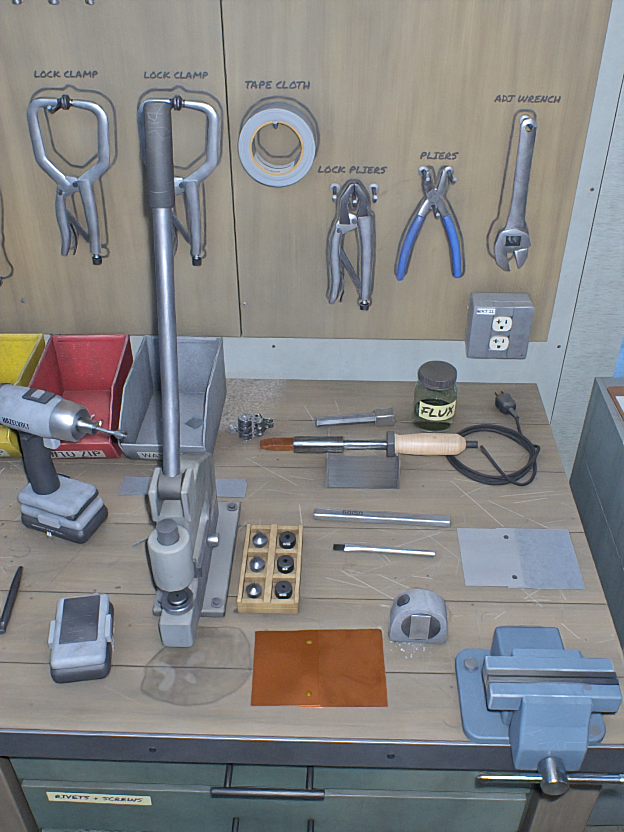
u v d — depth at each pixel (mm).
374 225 1383
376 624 1123
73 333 1527
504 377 1601
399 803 1177
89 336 1481
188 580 1007
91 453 1374
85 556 1222
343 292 1435
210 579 1168
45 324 1517
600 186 1370
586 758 992
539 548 1235
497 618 1131
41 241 1417
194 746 999
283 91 1257
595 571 1199
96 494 1252
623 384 1544
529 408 1517
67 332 1526
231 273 1445
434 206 1344
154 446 1332
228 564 1191
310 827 1200
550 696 890
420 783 1143
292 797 1090
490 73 1232
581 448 1641
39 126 1270
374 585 1178
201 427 1464
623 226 1408
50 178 1349
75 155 1325
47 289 1473
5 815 1217
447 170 1324
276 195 1357
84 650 1035
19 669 1064
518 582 1181
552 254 1406
